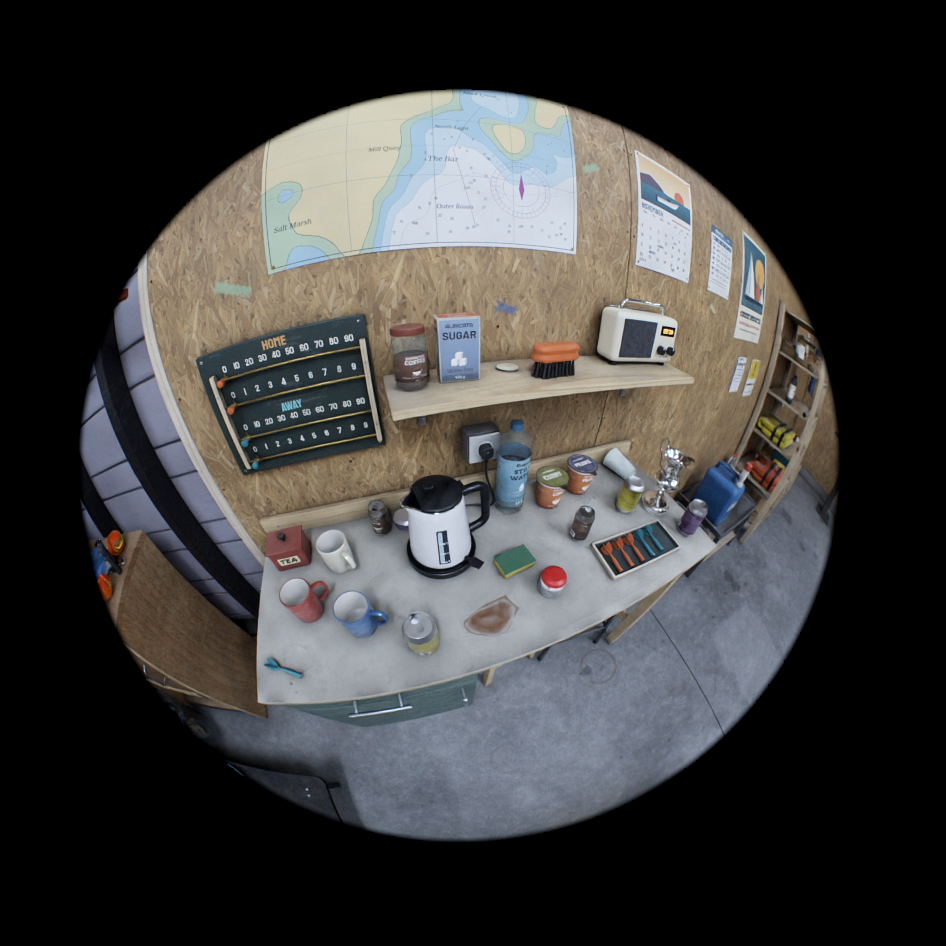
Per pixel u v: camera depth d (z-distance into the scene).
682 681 0.982
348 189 0.379
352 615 0.603
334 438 0.688
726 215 0.512
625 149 0.377
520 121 0.326
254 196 0.312
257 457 0.639
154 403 0.534
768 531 1.633
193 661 0.635
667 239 0.584
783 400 1.144
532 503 0.900
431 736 0.950
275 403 0.587
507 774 0.782
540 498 0.860
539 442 0.923
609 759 0.754
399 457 0.800
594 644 1.268
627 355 0.686
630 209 0.517
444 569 0.692
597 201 0.497
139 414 0.522
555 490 0.810
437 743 0.923
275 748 0.767
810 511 1.660
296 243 0.417
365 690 0.476
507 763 0.829
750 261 0.665
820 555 1.195
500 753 0.874
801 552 1.339
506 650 0.551
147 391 0.505
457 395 0.547
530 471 0.960
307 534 0.809
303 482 0.749
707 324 0.830
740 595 1.281
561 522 0.834
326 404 0.632
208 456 0.604
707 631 1.169
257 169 0.266
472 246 0.527
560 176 0.443
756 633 1.019
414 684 0.493
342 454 0.739
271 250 0.405
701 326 0.828
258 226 0.362
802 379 1.657
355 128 0.278
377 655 0.541
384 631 0.588
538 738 0.917
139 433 0.525
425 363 0.547
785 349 1.084
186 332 0.422
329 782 0.685
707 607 1.292
